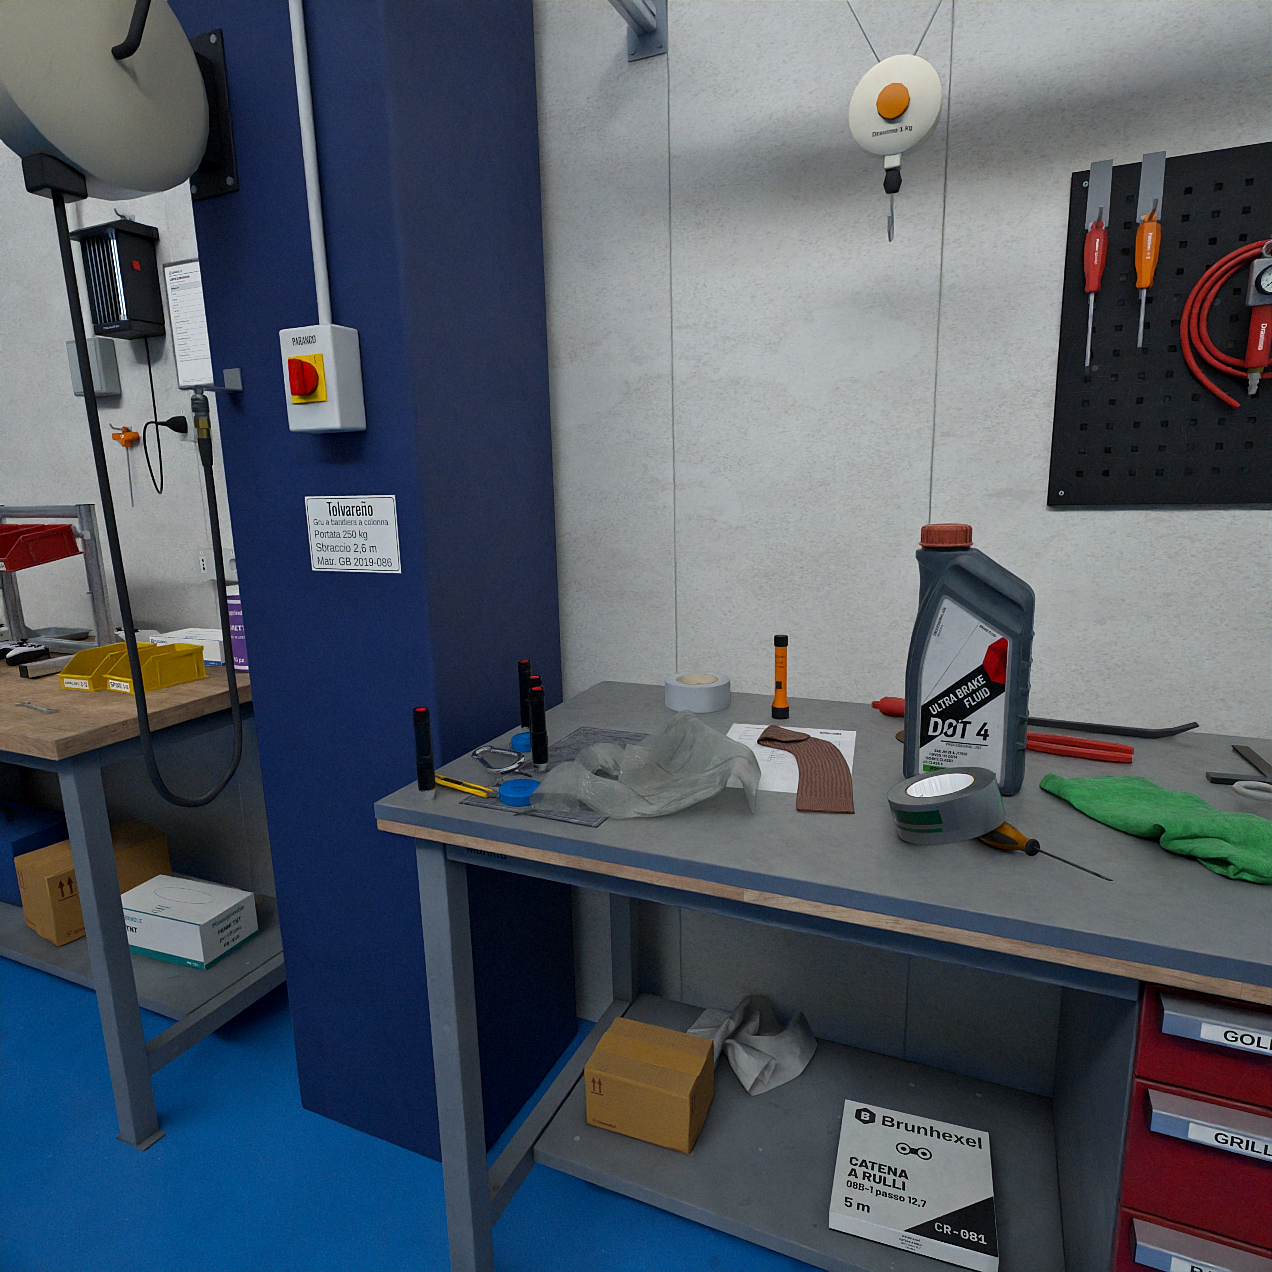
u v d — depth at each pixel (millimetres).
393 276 1255
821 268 1464
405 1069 1590
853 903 853
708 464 1620
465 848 1121
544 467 1668
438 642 1382
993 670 1047
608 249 1621
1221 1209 799
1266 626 1294
